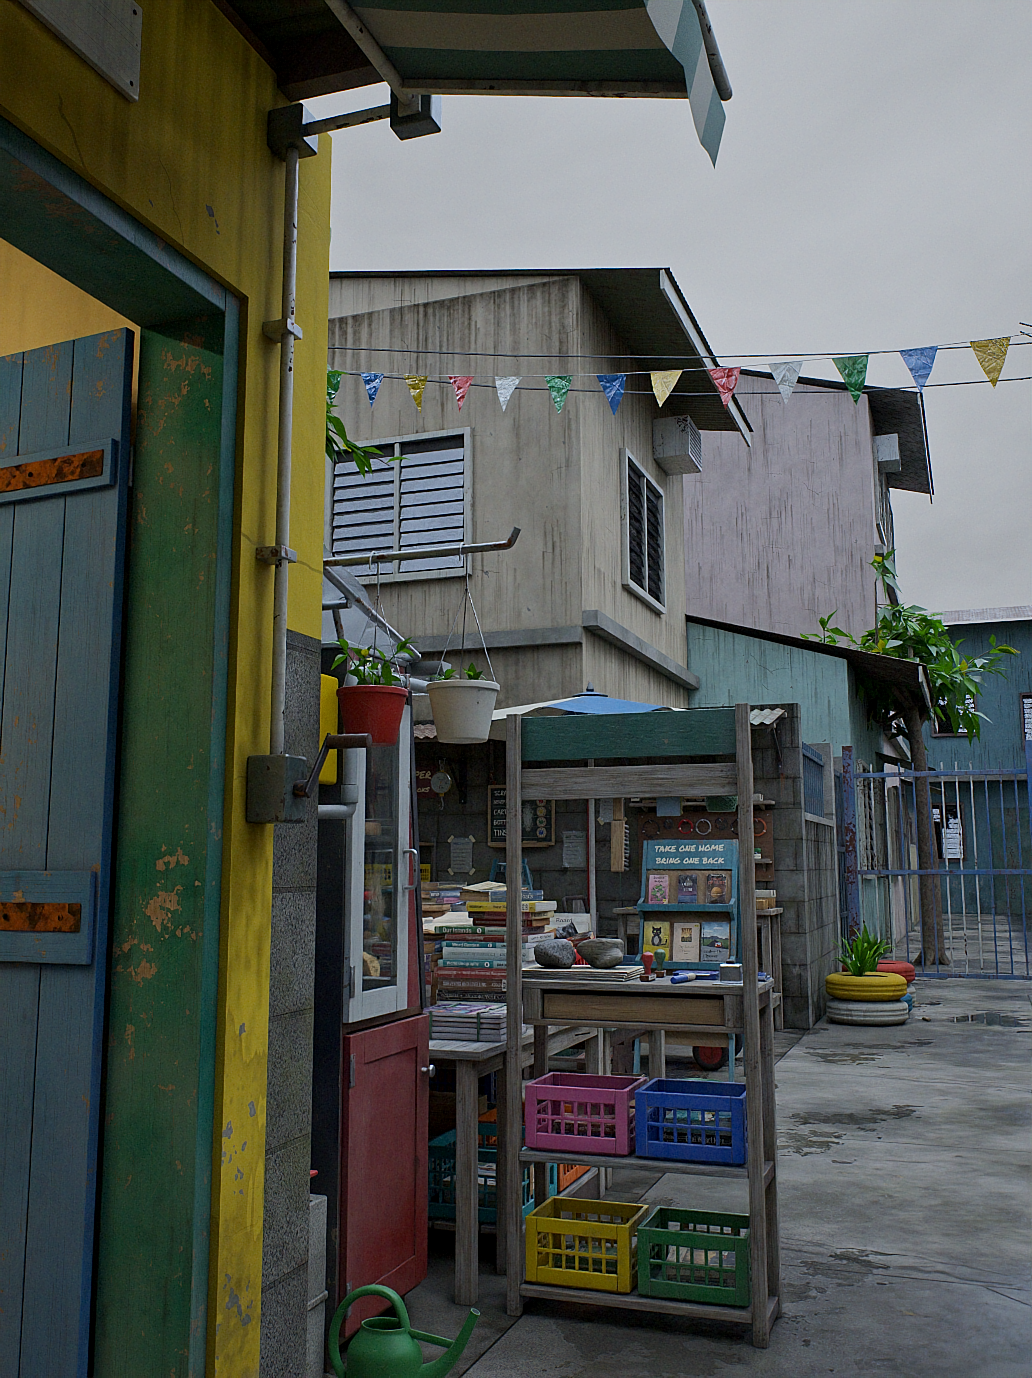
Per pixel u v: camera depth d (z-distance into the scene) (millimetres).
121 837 1984
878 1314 3039
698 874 6488
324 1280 2602
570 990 3342
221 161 2045
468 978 3663
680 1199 4088
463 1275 3121
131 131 1820
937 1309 3072
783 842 8505
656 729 3148
